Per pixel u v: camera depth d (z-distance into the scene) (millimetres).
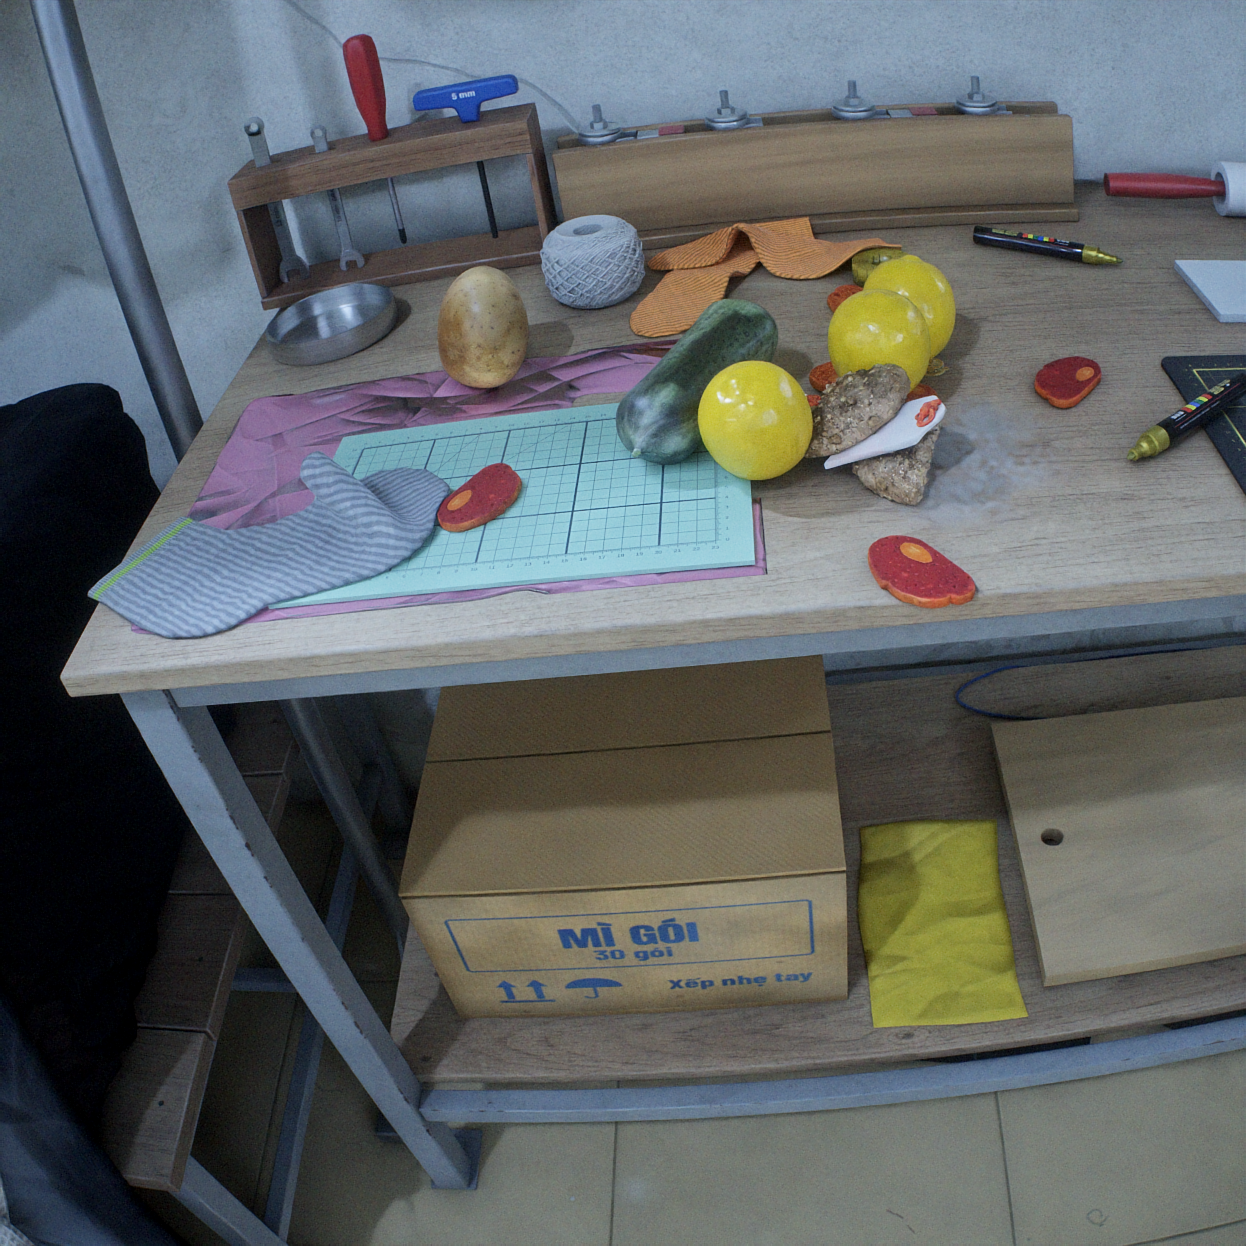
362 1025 913
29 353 1144
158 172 1015
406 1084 994
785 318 830
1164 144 966
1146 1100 1079
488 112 936
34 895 761
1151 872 1034
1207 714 1172
